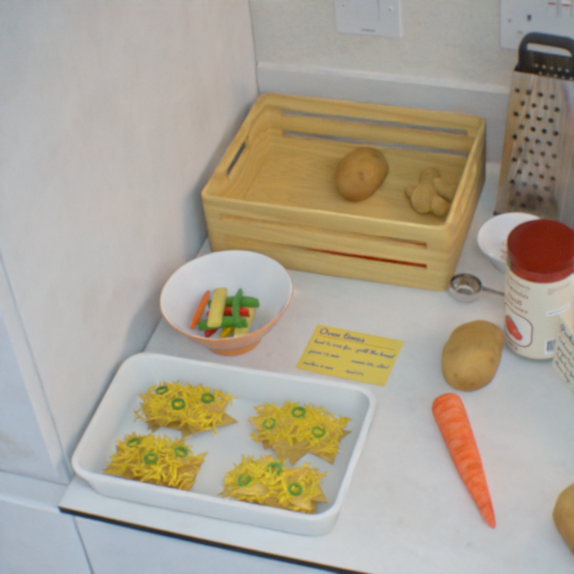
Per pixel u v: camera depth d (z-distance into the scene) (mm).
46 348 1240
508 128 1504
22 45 1107
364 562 1222
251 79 1685
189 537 1267
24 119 1132
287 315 1492
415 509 1265
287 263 1540
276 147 1719
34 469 1311
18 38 1098
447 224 1433
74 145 1233
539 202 1550
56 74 1175
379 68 1641
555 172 1514
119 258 1373
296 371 1423
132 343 1440
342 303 1499
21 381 1212
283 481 1261
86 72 1233
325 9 1606
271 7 1629
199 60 1503
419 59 1613
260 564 1297
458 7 1543
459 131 1654
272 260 1465
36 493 1373
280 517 1233
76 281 1282
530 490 1268
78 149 1243
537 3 1494
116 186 1339
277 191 1656
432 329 1453
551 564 1199
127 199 1370
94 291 1326
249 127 1629
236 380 1377
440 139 1624
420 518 1256
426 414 1358
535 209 1595
